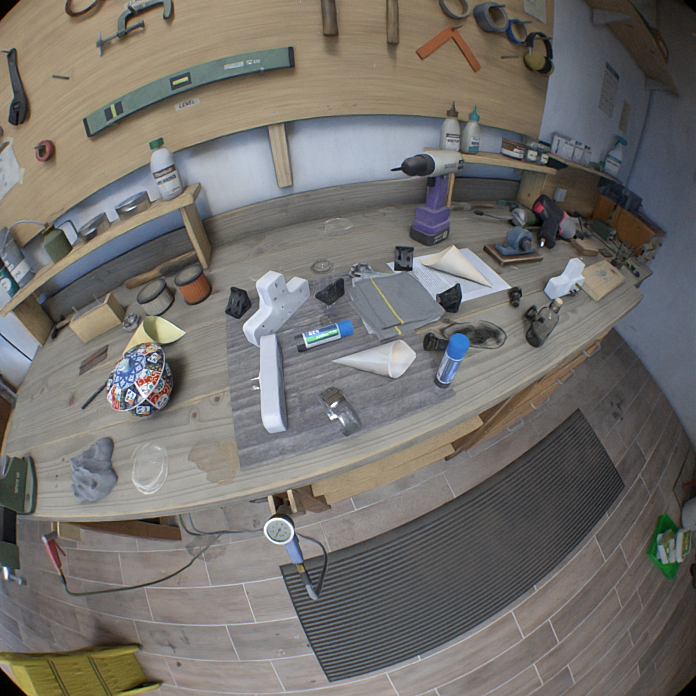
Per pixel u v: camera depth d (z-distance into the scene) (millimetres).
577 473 962
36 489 210
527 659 404
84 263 510
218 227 633
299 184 657
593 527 755
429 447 720
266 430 333
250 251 631
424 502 1003
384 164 687
